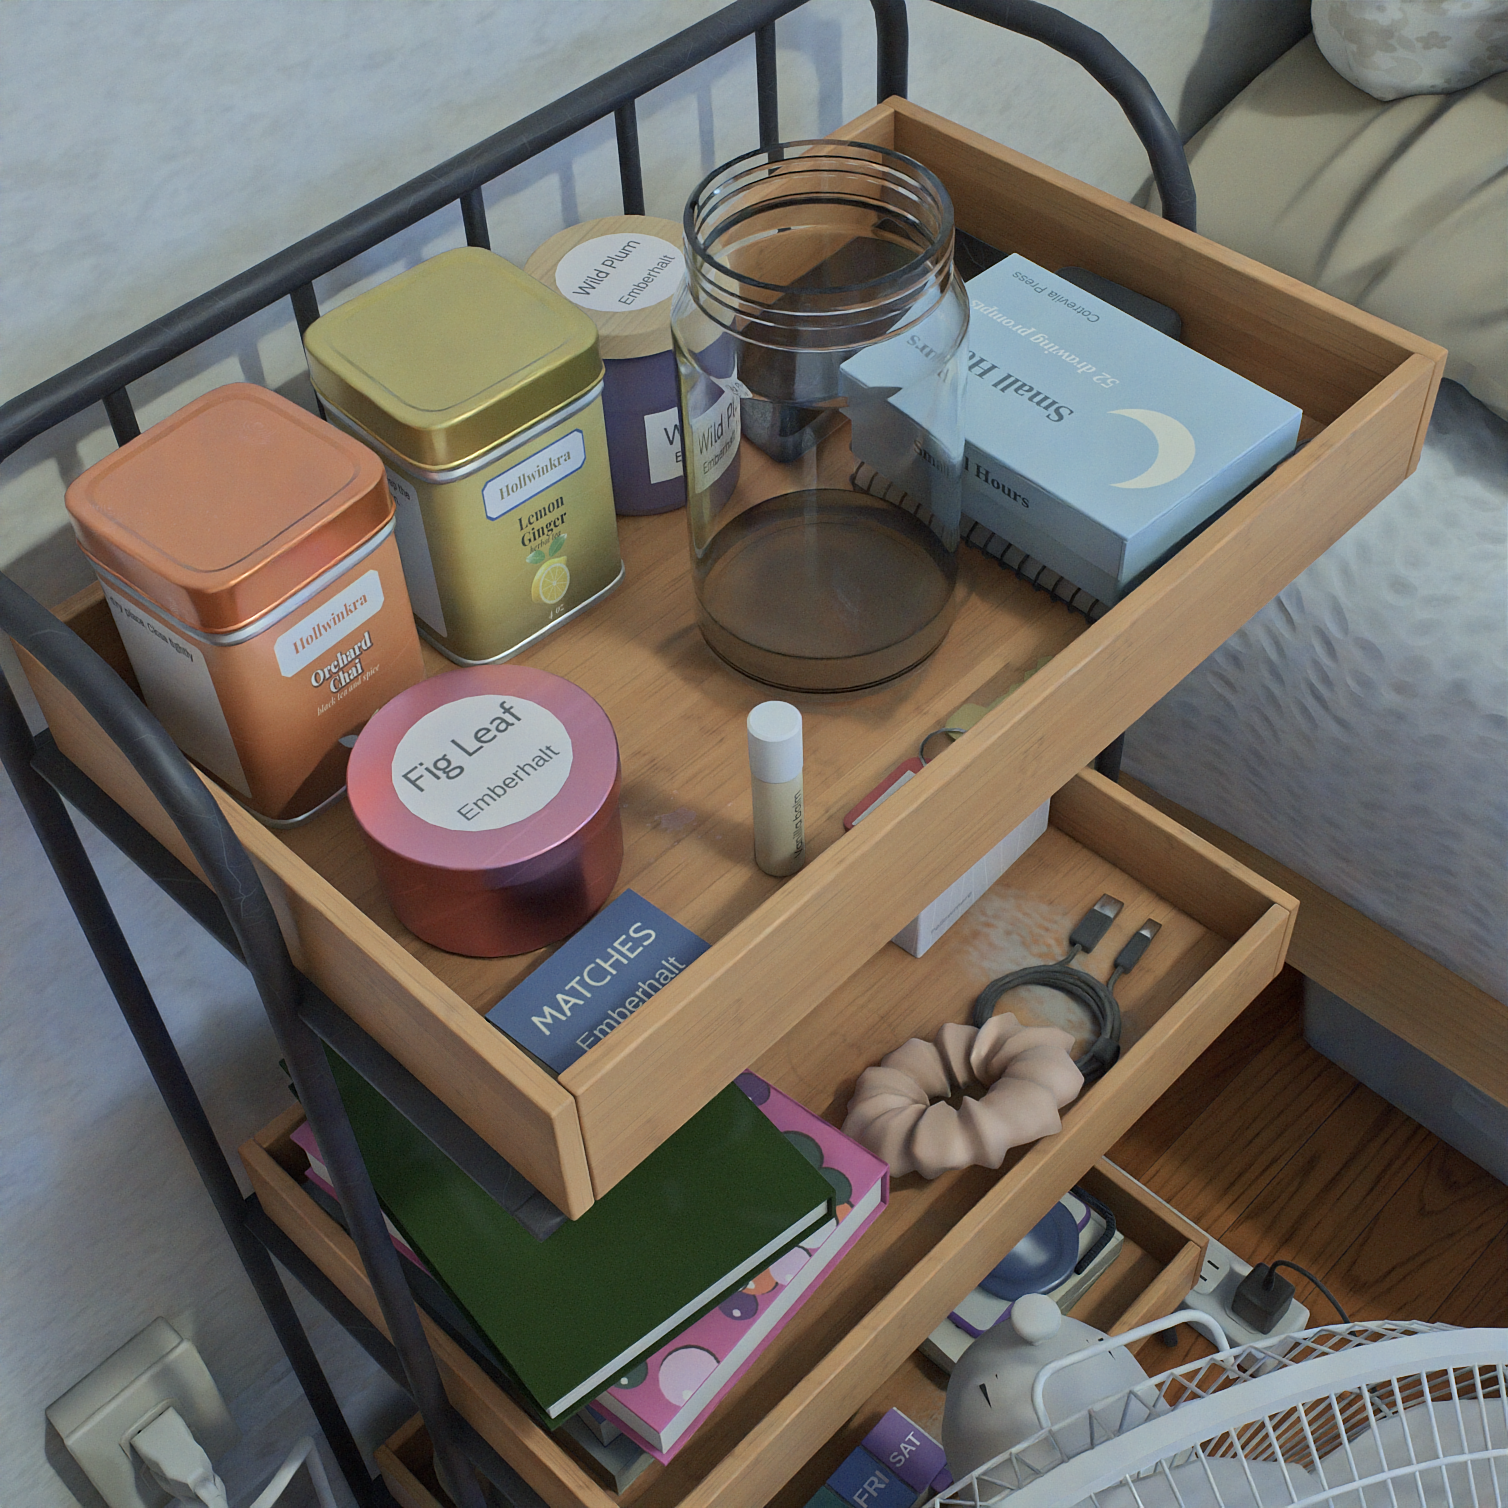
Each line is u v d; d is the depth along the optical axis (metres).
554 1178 0.568
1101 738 0.684
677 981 0.565
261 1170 0.908
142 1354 1.004
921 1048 0.957
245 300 0.675
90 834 0.809
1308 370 0.779
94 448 0.712
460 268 0.693
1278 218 1.061
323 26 0.691
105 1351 1.001
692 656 0.719
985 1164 0.891
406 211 0.707
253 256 0.719
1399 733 1.038
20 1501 1.015
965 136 0.844
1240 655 1.087
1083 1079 0.910
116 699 0.575
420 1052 0.594
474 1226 0.827
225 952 0.909
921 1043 0.962
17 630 0.590
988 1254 0.905
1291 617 1.045
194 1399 1.036
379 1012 0.602
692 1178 0.838
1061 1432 0.890
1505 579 0.985
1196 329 0.809
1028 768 0.652
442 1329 0.855
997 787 0.641
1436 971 1.195
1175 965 1.022
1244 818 1.204
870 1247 0.925
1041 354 0.734
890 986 1.021
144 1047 0.842
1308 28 1.203
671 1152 0.846
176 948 0.883
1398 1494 0.862
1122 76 0.782
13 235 0.645
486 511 0.671
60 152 0.642
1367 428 0.717
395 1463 1.165
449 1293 0.829
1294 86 1.097
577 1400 0.797
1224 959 0.963
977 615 0.727
